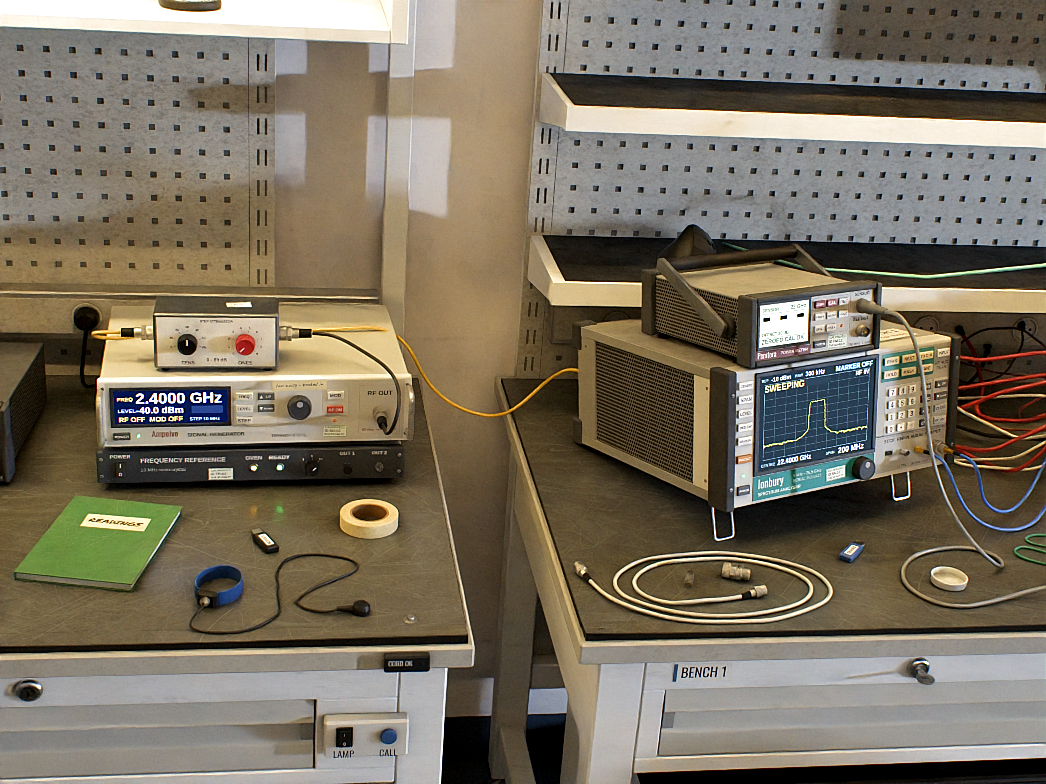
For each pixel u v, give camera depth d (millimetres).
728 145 2426
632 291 2245
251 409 2037
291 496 2079
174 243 2357
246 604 1810
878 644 1858
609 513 2098
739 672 1864
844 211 2503
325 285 2485
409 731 1827
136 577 1829
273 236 2376
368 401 2071
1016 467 2287
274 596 1831
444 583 1889
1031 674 1934
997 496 2237
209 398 2021
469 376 2591
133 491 2060
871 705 1912
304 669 1750
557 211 2429
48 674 1703
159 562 1888
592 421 2242
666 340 2129
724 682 1867
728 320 1956
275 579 1869
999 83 2451
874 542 2073
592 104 2130
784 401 1978
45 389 2269
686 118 2148
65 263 2345
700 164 2432
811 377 1993
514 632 2664
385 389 2069
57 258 2340
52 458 2136
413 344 2551
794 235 2507
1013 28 2416
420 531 2011
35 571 1824
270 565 1900
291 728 1819
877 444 2081
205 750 1797
